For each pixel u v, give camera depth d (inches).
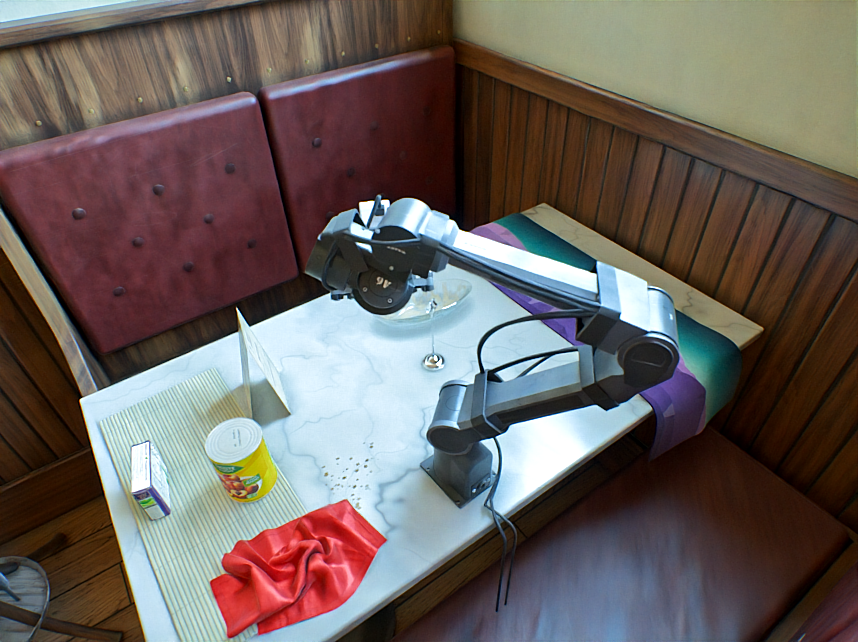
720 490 42.90
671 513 41.60
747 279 41.28
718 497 42.46
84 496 63.81
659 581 37.88
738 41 35.21
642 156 44.59
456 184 68.90
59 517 63.41
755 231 39.26
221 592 27.28
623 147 45.79
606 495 42.91
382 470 32.71
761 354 42.92
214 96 46.66
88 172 42.15
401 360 39.49
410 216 21.38
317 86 49.04
